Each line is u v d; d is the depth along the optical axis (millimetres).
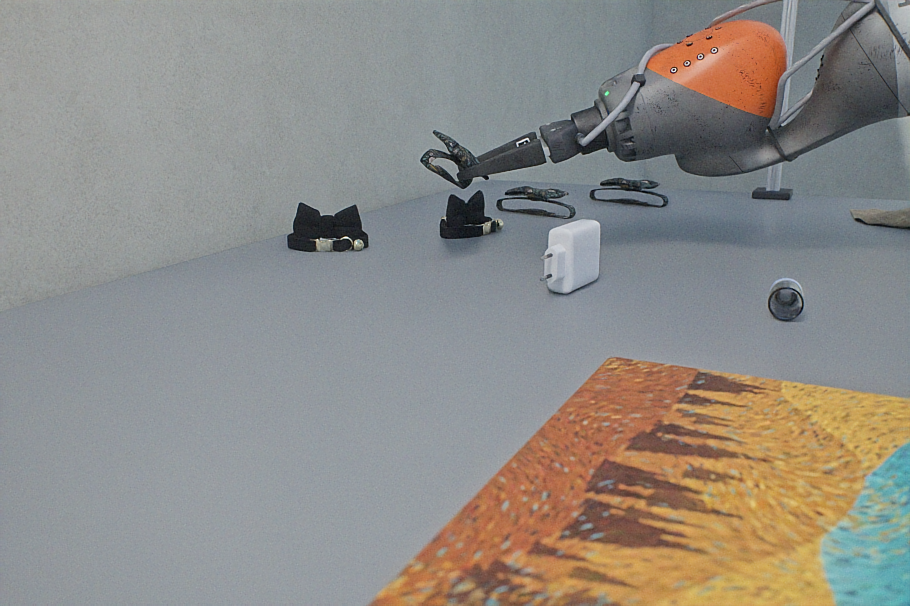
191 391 561
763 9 2722
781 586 338
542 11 1966
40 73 815
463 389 560
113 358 629
